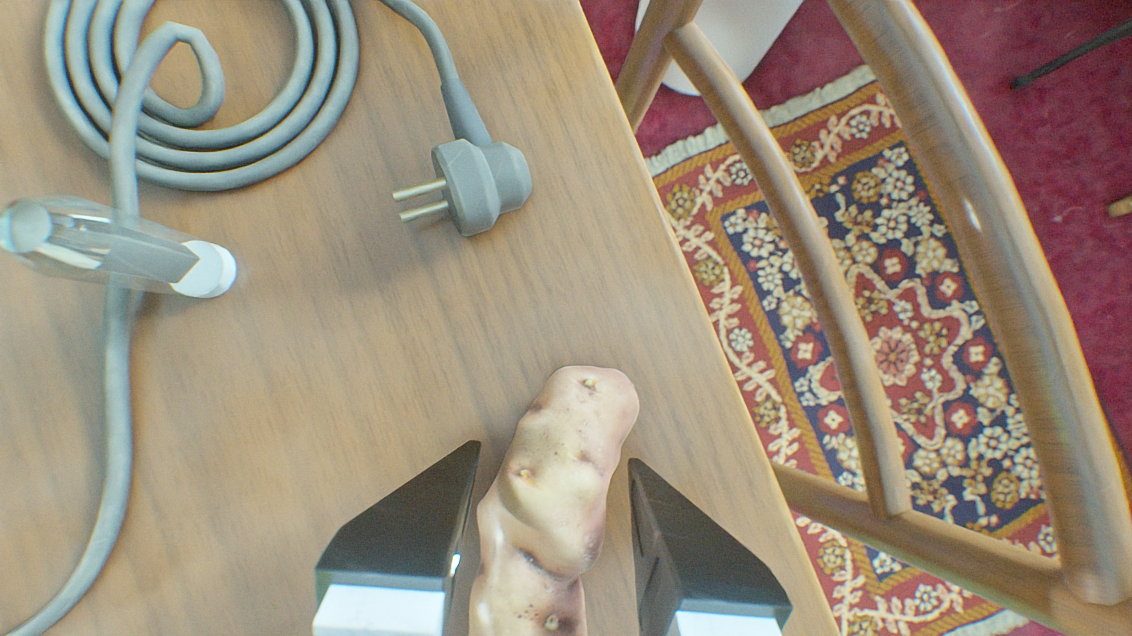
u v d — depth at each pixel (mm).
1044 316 181
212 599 167
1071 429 179
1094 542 177
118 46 174
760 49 861
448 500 122
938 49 188
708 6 748
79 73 174
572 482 137
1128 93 1040
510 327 180
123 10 176
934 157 192
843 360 283
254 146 174
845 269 972
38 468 168
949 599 929
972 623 924
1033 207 1009
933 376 964
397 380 176
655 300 183
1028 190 1011
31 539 166
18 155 176
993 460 955
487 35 188
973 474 952
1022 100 1027
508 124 186
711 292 952
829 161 989
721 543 122
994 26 1037
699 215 966
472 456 146
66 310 172
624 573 175
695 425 180
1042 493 955
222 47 183
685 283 184
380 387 176
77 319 172
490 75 187
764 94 1000
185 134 172
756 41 821
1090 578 179
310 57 180
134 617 166
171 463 170
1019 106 1025
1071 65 1039
